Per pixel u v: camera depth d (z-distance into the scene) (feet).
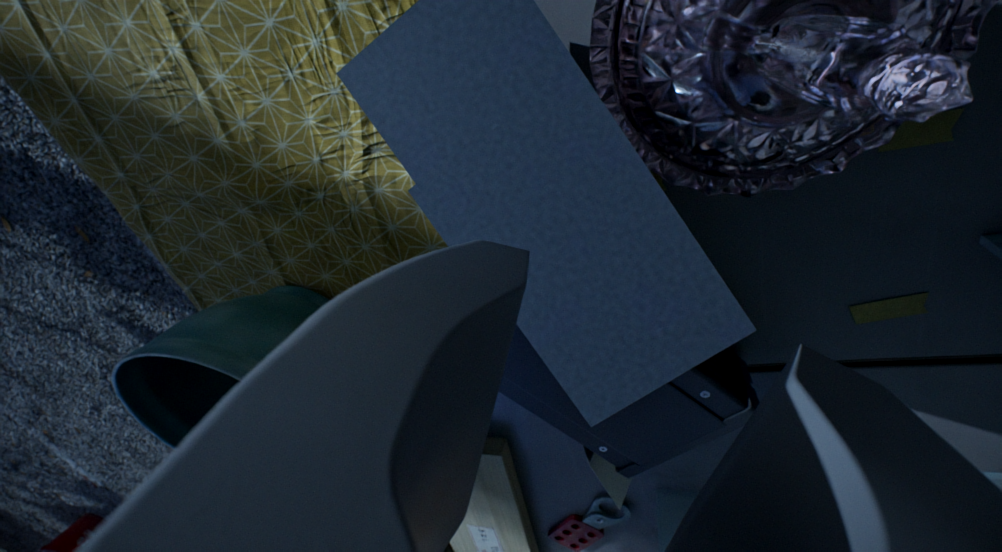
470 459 0.304
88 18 0.938
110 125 1.077
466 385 0.233
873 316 0.887
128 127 1.068
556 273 0.529
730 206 0.838
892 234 0.798
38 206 4.619
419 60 0.507
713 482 0.302
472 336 0.212
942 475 0.182
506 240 0.530
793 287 0.895
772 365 1.007
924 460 0.189
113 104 1.042
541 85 0.496
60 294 5.397
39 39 0.991
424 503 0.244
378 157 0.948
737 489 0.247
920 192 0.753
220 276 1.283
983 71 0.653
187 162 1.077
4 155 4.346
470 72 0.502
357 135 0.934
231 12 0.857
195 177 1.077
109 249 4.774
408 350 0.167
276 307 1.032
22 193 4.583
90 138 1.112
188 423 1.166
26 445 8.282
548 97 0.497
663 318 0.522
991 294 0.816
